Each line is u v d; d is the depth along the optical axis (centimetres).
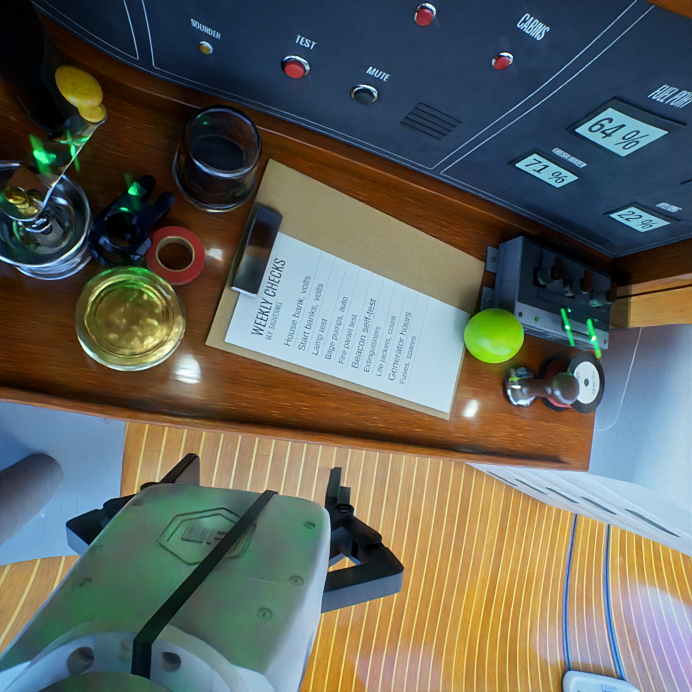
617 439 83.5
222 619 12.9
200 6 31.6
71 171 39.5
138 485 120.8
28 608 109.3
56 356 38.3
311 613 14.6
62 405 36.6
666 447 76.3
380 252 51.3
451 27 29.8
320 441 45.4
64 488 112.2
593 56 31.1
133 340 33.4
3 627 108.0
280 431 43.9
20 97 35.4
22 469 92.7
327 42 32.8
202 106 41.9
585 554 187.2
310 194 48.3
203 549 16.3
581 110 35.4
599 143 38.6
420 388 52.1
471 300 56.0
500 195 52.3
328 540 18.6
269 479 135.0
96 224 34.6
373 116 41.6
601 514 134.3
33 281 37.9
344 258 49.5
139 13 33.6
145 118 42.4
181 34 34.3
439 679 154.4
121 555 15.4
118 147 41.3
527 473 120.0
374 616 145.8
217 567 15.2
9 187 29.7
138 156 42.0
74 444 114.0
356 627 143.0
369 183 51.7
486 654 163.2
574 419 62.7
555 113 36.2
